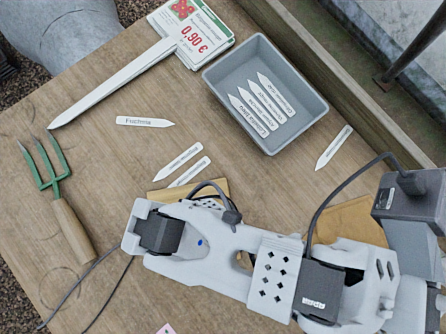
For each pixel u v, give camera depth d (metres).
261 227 0.436
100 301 0.416
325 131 0.464
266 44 0.442
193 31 0.478
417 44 0.842
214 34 0.478
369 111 0.399
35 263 0.425
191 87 0.476
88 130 0.462
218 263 0.170
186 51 0.472
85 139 0.459
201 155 0.456
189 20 0.482
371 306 0.151
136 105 0.470
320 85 0.459
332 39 1.443
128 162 0.453
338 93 0.432
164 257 0.191
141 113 0.468
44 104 0.470
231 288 0.163
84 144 0.458
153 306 0.415
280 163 0.454
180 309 0.414
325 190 0.446
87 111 0.468
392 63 1.286
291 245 0.147
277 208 0.441
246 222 0.437
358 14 1.203
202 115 0.468
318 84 0.462
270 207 0.441
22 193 0.443
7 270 1.233
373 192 0.446
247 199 0.443
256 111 0.464
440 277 0.158
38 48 0.736
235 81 0.477
